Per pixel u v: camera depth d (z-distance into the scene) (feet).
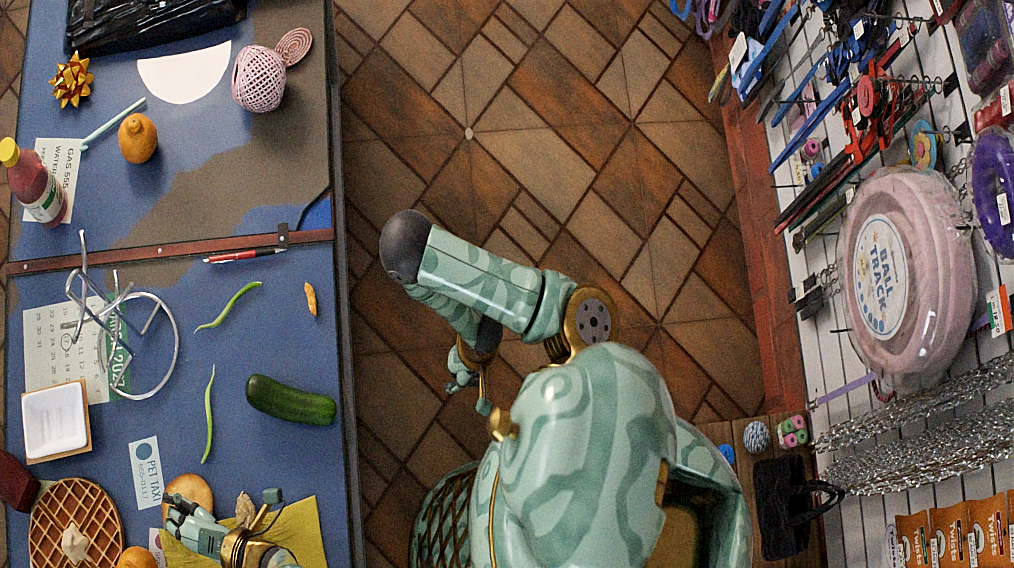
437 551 6.675
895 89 4.547
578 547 2.030
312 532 4.267
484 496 3.153
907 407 5.081
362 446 7.379
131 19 4.553
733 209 8.219
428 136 8.040
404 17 8.281
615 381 2.107
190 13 4.604
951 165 4.621
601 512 2.020
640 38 8.509
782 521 6.031
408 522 7.284
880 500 5.631
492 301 3.306
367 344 7.570
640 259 8.004
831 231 6.187
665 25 8.576
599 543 2.026
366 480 7.322
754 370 7.895
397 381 7.529
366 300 7.651
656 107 8.360
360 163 7.915
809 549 6.712
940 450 4.534
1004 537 3.870
